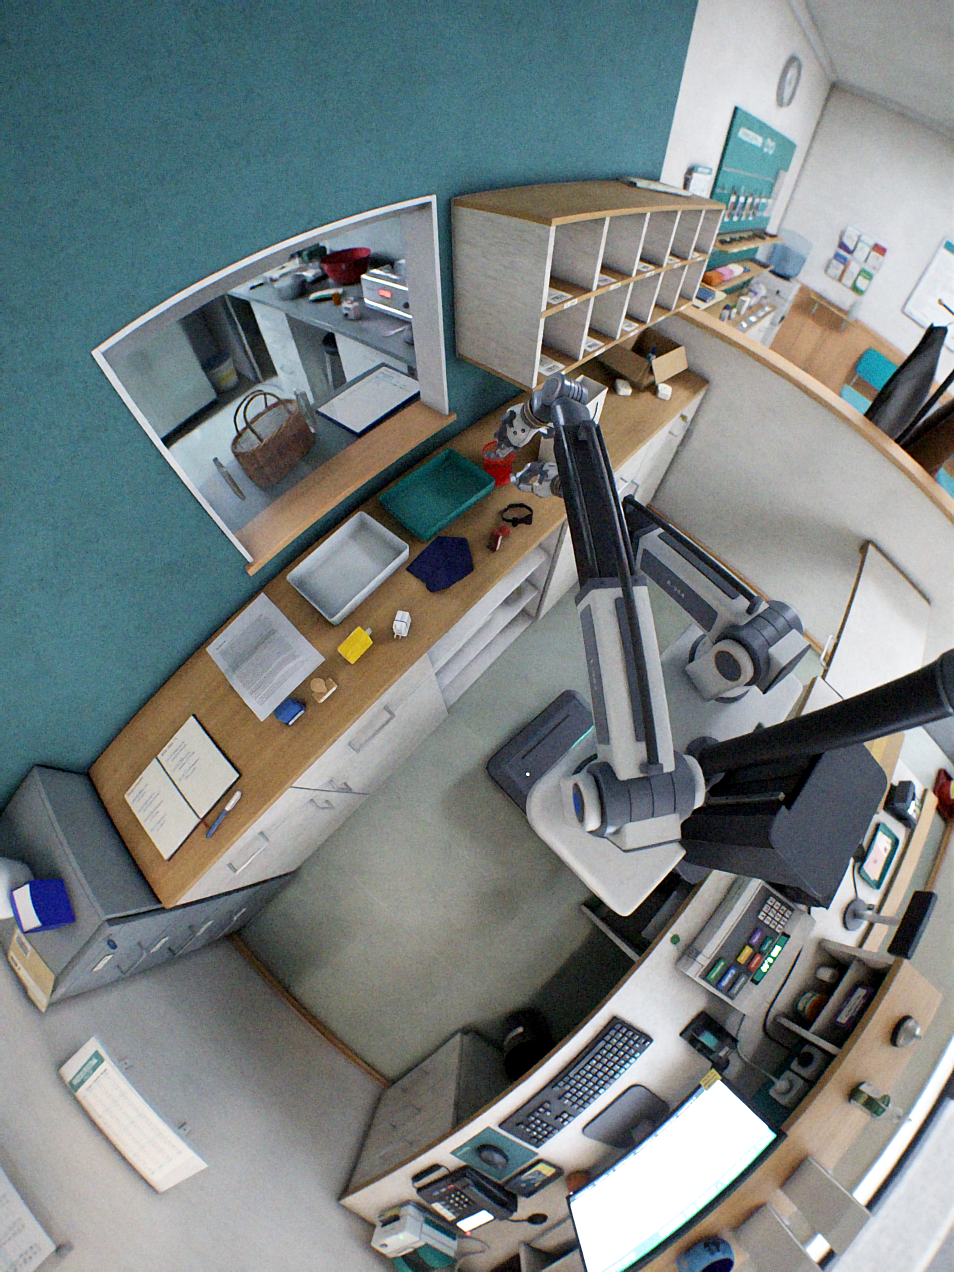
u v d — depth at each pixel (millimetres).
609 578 558
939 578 1134
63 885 553
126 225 275
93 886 578
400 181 503
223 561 870
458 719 1808
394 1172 548
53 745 691
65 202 187
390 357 1511
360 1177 578
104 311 344
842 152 1028
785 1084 535
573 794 552
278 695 919
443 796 1682
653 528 759
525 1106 651
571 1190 484
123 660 775
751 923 778
